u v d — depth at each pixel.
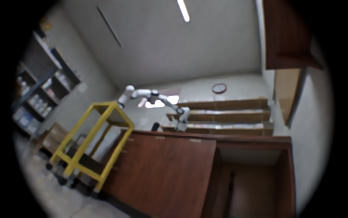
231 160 1.414
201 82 2.867
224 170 1.431
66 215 0.370
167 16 2.248
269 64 0.651
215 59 2.635
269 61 0.638
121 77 3.992
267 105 1.728
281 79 1.003
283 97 0.987
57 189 0.606
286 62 0.597
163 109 2.715
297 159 0.708
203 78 2.947
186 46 2.628
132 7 2.255
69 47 2.843
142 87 3.833
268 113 1.518
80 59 3.166
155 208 0.920
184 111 1.664
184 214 0.818
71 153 1.032
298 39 0.482
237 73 2.611
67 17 2.635
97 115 3.706
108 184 1.236
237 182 1.278
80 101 3.234
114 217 0.726
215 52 2.519
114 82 4.219
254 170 1.284
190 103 2.253
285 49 0.551
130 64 3.478
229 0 1.708
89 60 3.416
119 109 1.282
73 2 2.341
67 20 2.655
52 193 0.492
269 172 1.193
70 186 0.904
